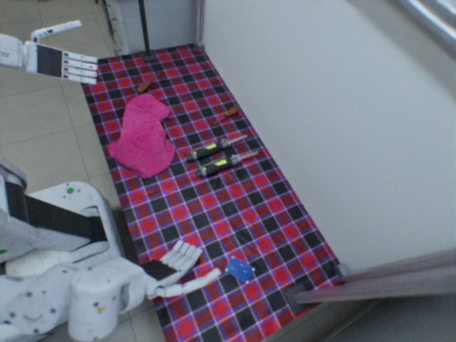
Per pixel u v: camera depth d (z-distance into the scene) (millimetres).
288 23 624
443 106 393
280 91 740
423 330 885
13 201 659
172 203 769
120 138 817
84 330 414
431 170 440
